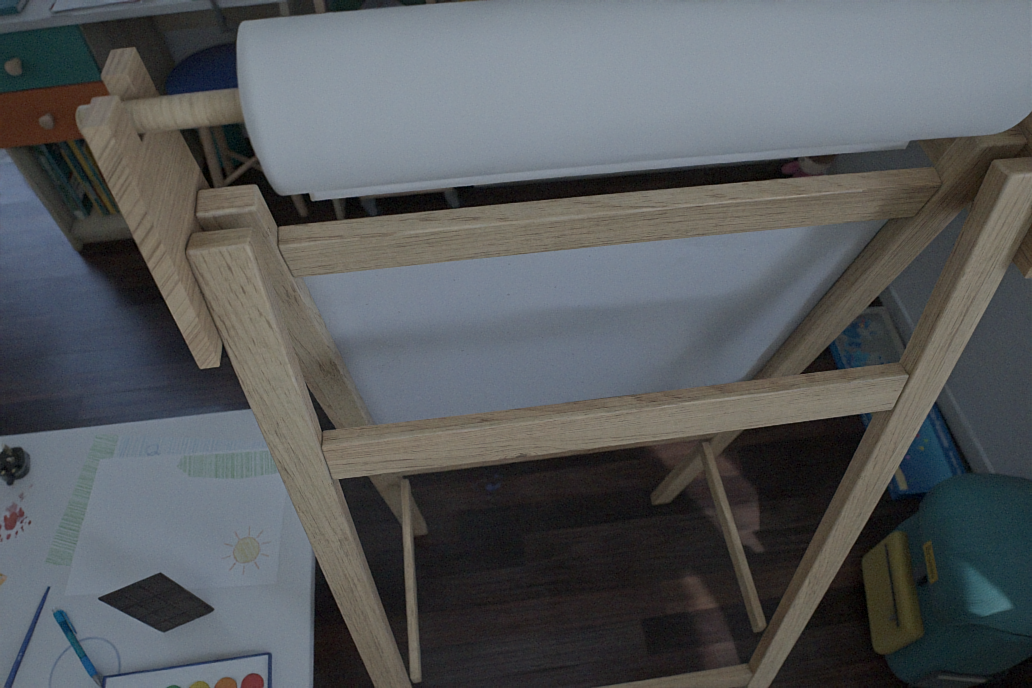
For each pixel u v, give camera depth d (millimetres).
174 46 2042
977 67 375
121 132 351
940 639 1173
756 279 678
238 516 1007
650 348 800
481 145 374
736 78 364
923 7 365
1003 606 1054
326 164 371
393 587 1463
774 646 972
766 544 1511
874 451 667
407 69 345
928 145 1513
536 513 1557
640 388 919
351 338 679
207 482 1038
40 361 1800
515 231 513
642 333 759
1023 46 372
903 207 551
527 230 514
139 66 380
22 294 1934
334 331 662
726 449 1645
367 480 1605
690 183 2178
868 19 362
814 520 1541
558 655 1383
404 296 619
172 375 1773
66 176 1904
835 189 522
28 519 1004
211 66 1825
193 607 886
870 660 1368
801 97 375
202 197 450
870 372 601
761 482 1596
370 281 589
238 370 490
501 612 1433
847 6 362
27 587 946
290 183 383
